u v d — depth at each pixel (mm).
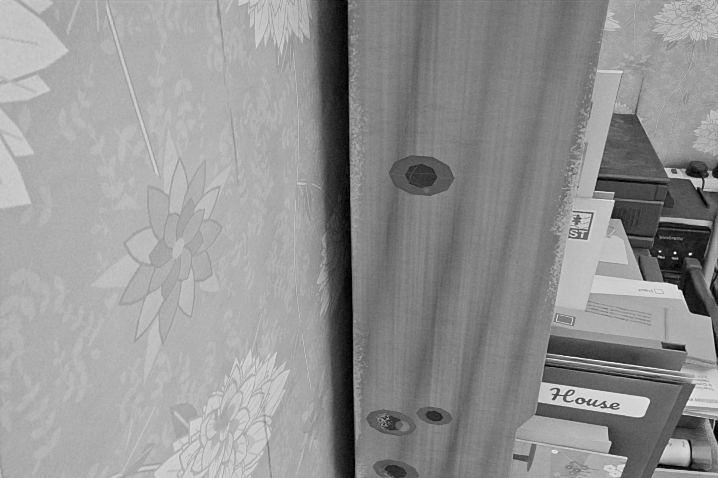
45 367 184
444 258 444
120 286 217
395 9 370
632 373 494
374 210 438
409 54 381
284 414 426
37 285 177
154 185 232
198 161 264
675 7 1475
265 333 371
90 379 206
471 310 459
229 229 303
